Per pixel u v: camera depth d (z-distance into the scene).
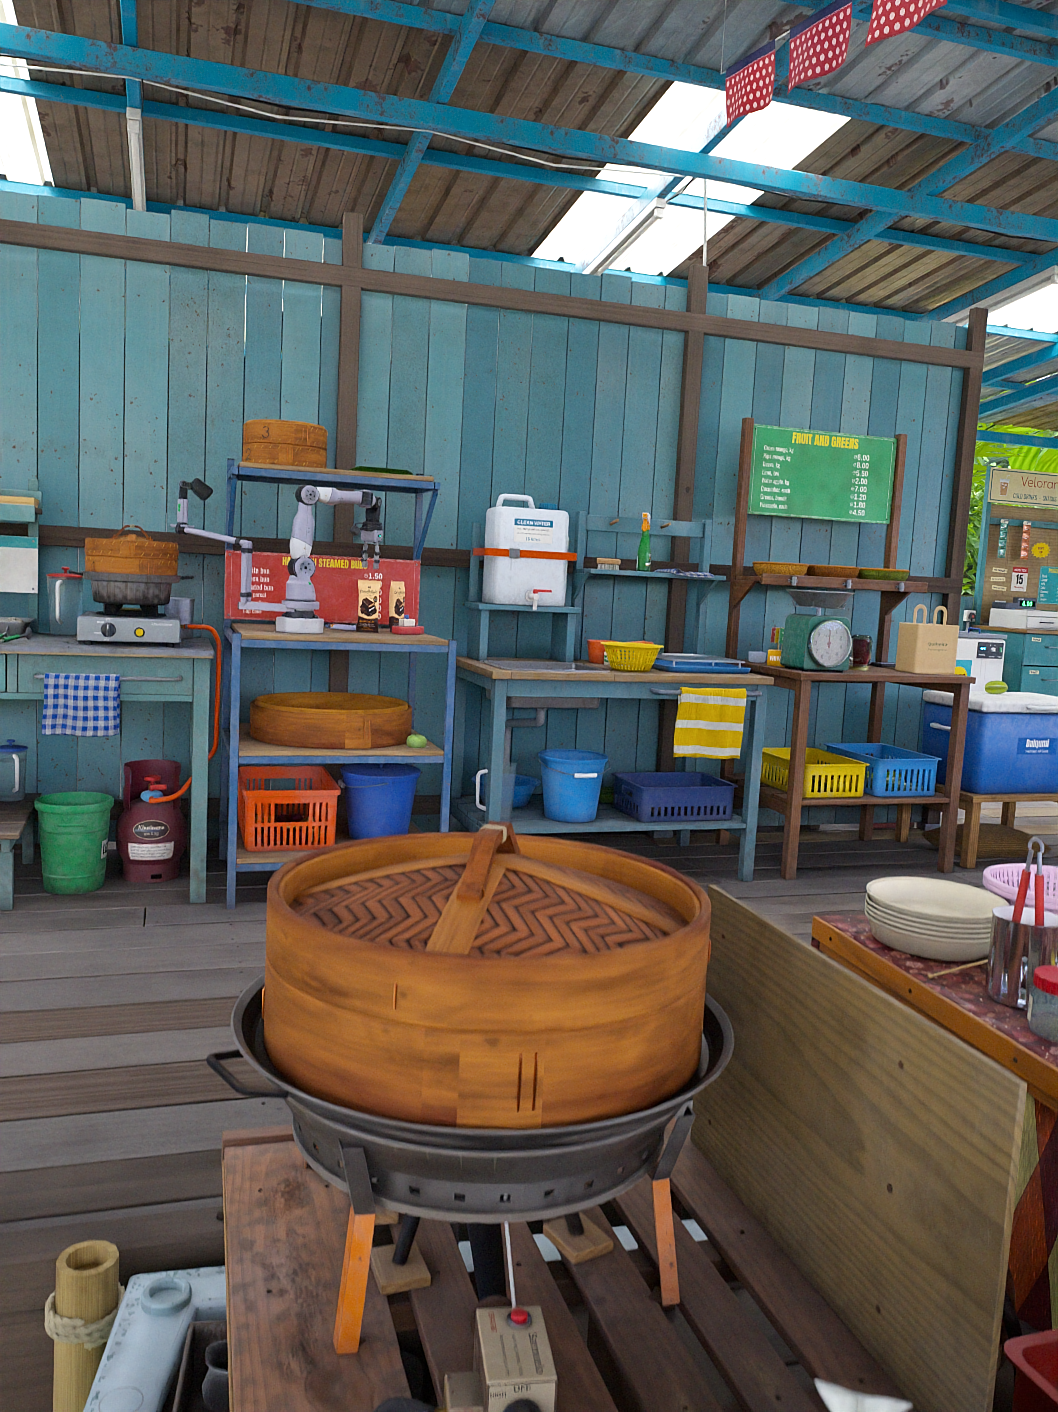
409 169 4.483
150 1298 1.506
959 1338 1.073
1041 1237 1.591
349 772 3.672
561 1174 1.167
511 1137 1.092
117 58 3.640
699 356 4.461
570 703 3.809
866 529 4.849
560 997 1.114
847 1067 1.265
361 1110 1.144
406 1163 1.147
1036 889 1.704
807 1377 1.511
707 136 4.244
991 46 3.727
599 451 4.426
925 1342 1.122
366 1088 1.139
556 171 4.741
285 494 4.072
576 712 4.534
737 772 4.801
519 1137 1.094
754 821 4.027
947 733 4.559
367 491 3.590
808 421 4.697
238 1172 1.512
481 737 4.422
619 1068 1.156
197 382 3.932
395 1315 1.286
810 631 4.055
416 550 4.035
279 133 4.383
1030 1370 1.145
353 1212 1.182
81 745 3.962
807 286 6.027
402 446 4.182
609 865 1.563
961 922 1.875
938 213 4.653
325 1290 1.275
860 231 5.080
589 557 4.420
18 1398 1.629
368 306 4.081
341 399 4.049
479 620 4.039
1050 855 4.727
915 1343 1.138
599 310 4.306
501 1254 1.221
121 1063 2.345
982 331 4.856
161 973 2.862
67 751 3.950
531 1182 1.169
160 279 3.853
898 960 1.892
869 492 4.646
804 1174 1.350
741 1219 1.463
